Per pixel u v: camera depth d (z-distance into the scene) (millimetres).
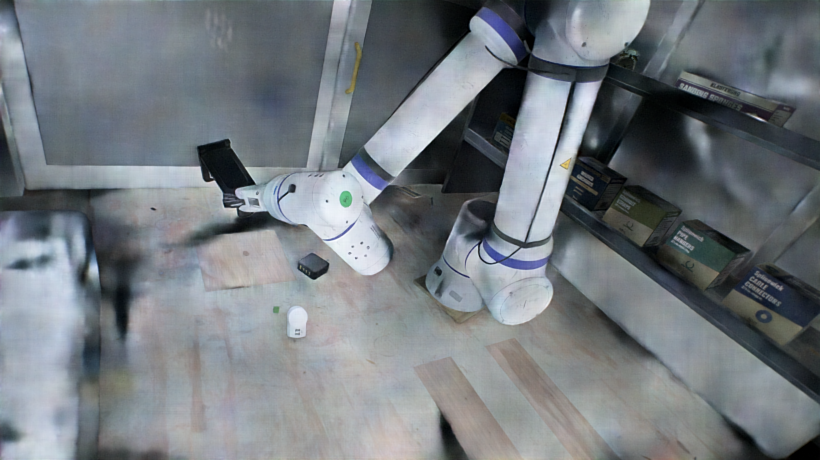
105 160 1223
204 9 1118
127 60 1105
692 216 1372
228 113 1308
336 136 1542
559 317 1330
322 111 1457
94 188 1258
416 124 846
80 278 687
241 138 1375
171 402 788
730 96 1032
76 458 489
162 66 1151
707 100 991
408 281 1281
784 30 1148
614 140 1547
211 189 1419
